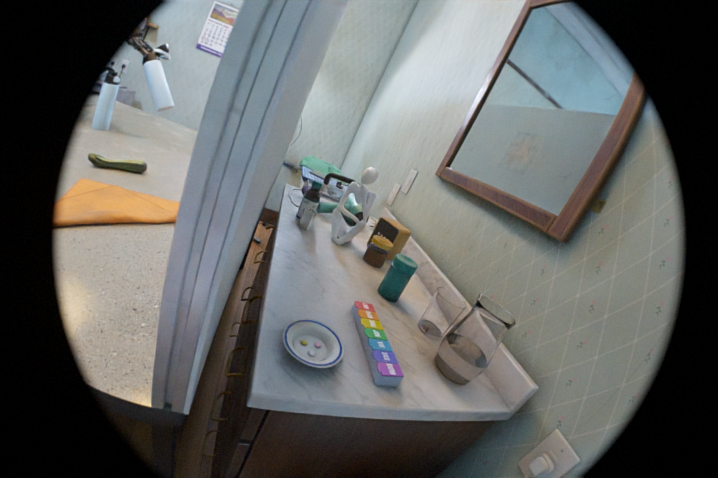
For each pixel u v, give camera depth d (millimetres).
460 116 1078
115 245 473
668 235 372
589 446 376
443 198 1012
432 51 1573
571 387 448
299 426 387
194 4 1900
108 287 388
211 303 239
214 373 1192
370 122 2336
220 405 1076
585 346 452
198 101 2260
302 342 418
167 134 1246
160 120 1421
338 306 562
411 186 1273
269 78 176
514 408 493
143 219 569
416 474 569
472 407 463
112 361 298
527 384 486
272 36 165
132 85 2049
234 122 190
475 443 578
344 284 653
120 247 476
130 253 477
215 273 229
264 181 382
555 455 417
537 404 492
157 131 1217
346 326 516
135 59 1959
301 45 171
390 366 433
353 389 392
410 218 1186
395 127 1727
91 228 472
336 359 404
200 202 202
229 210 208
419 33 1923
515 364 525
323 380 383
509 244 685
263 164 255
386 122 1930
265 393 324
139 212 589
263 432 377
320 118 2568
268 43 167
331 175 1440
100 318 337
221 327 1446
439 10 1697
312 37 220
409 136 1480
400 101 1803
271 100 182
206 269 225
